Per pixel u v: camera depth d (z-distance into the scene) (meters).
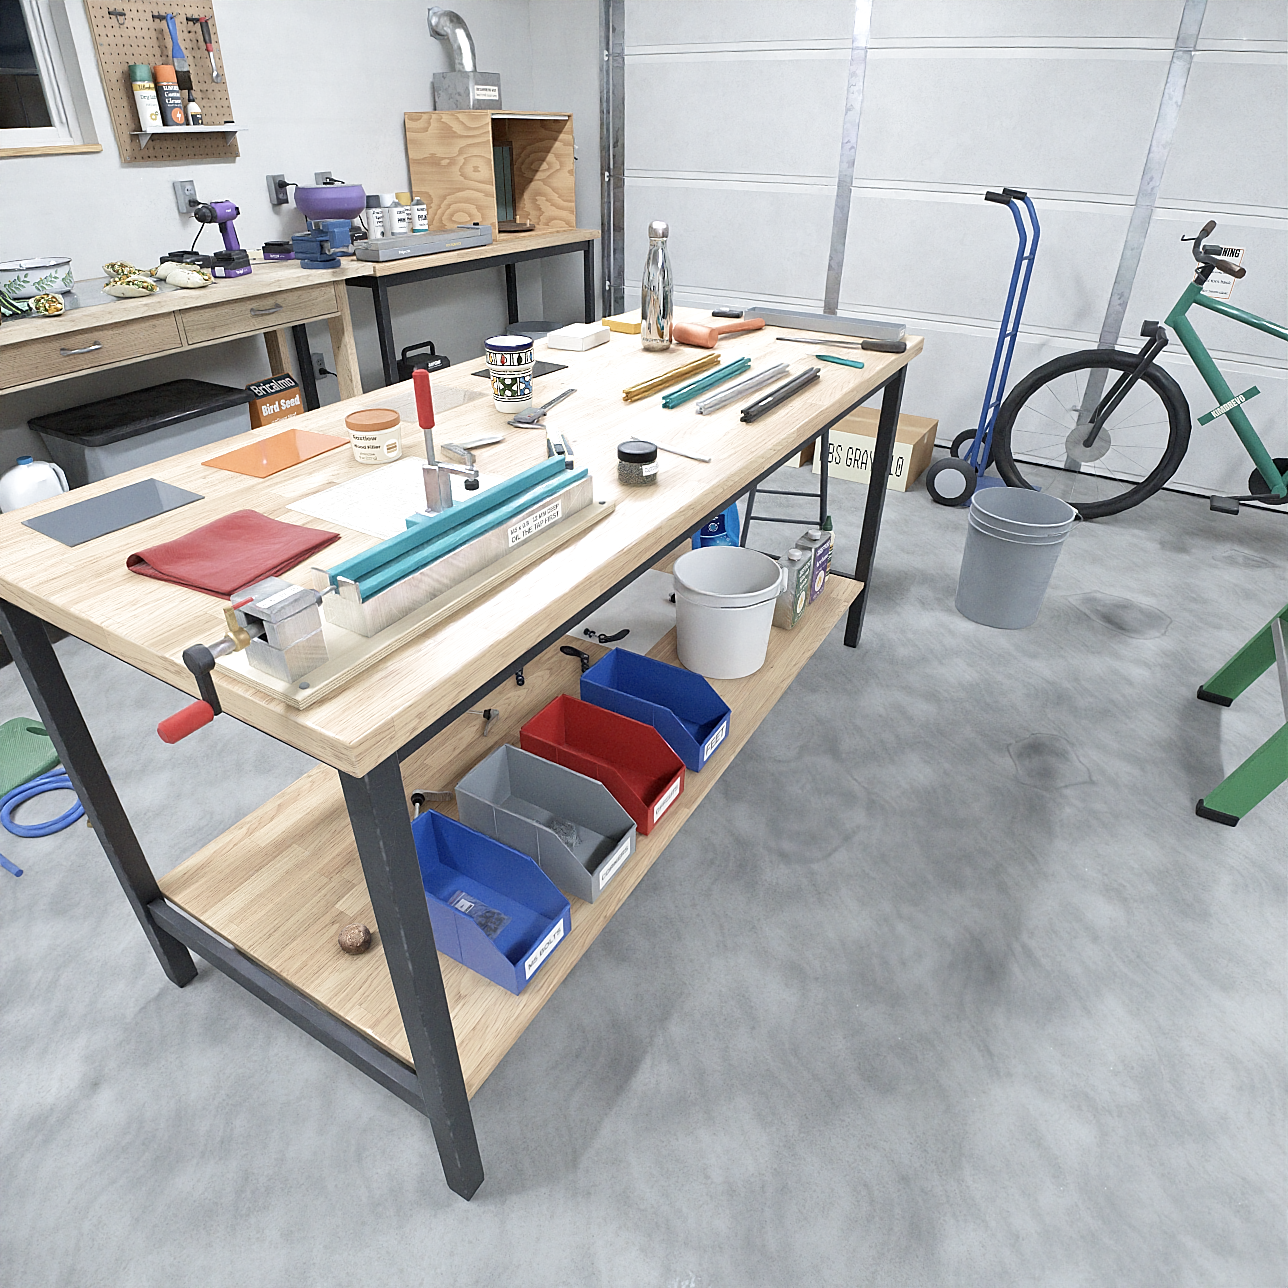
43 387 2.655
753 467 1.235
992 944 1.538
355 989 1.201
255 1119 1.245
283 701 0.696
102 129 2.573
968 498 3.287
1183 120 2.926
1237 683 2.143
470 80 3.516
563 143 3.855
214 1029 1.373
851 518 3.229
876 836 1.778
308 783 1.581
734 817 1.826
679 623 1.892
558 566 0.916
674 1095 1.292
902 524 3.187
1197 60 2.826
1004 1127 1.245
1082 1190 1.163
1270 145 2.829
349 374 3.087
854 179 3.607
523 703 1.809
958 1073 1.322
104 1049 1.334
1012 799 1.878
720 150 3.836
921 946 1.535
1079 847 1.749
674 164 3.976
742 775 1.944
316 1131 1.233
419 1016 0.906
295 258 2.802
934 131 3.360
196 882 1.367
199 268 2.647
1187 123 2.924
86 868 1.670
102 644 0.823
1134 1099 1.278
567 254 4.565
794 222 3.821
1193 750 2.028
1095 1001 1.432
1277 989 1.444
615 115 4.004
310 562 0.921
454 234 3.289
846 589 2.268
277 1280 1.060
